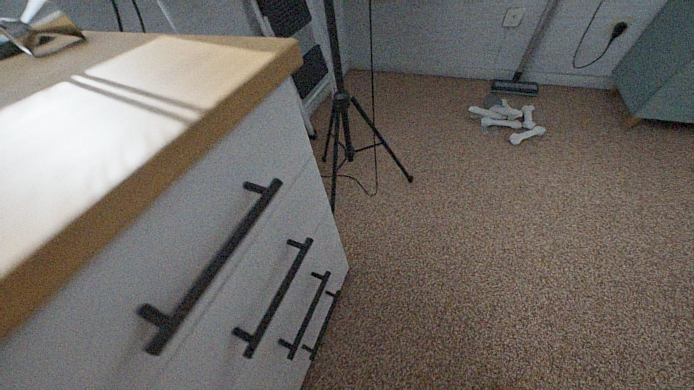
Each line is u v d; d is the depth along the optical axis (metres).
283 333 0.422
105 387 0.164
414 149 1.150
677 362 0.575
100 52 0.280
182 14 0.675
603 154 0.999
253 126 0.233
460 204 0.926
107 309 0.153
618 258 0.737
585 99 1.238
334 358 0.660
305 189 0.366
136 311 0.171
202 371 0.251
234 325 0.283
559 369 0.592
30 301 0.107
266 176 0.270
